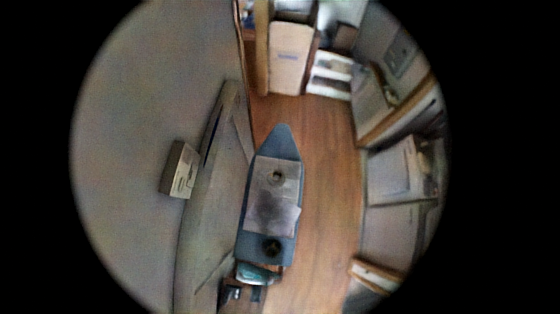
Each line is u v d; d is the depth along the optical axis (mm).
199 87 361
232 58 548
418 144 948
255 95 2293
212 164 407
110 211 136
